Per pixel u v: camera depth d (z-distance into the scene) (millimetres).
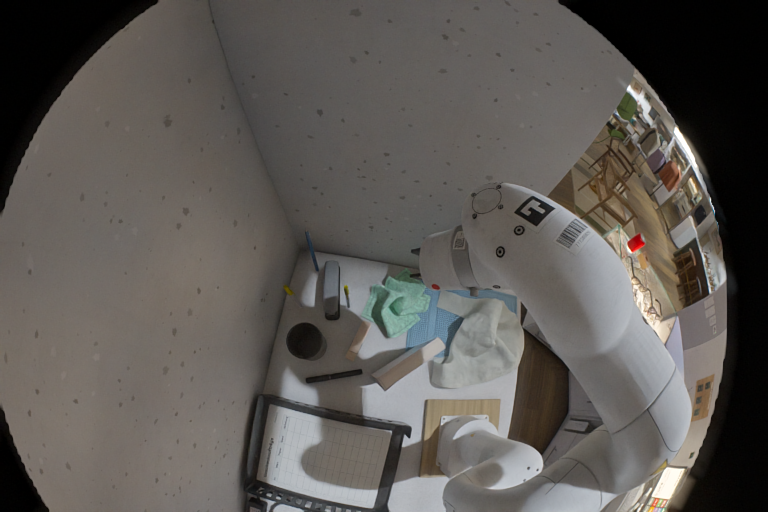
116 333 163
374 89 219
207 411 341
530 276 136
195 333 297
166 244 215
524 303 151
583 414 1201
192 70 137
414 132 272
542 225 132
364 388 584
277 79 211
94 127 72
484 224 172
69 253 96
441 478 521
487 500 162
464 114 224
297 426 551
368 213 474
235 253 365
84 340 123
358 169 362
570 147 199
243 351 454
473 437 437
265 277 499
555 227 125
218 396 374
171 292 239
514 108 189
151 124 133
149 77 94
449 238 253
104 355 147
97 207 114
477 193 183
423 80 194
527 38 91
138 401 193
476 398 573
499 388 578
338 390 583
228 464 415
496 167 288
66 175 68
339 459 531
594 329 103
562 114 162
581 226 114
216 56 153
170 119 152
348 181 394
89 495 84
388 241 563
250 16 111
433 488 514
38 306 69
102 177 107
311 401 576
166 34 66
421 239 525
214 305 335
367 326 600
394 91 217
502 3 59
